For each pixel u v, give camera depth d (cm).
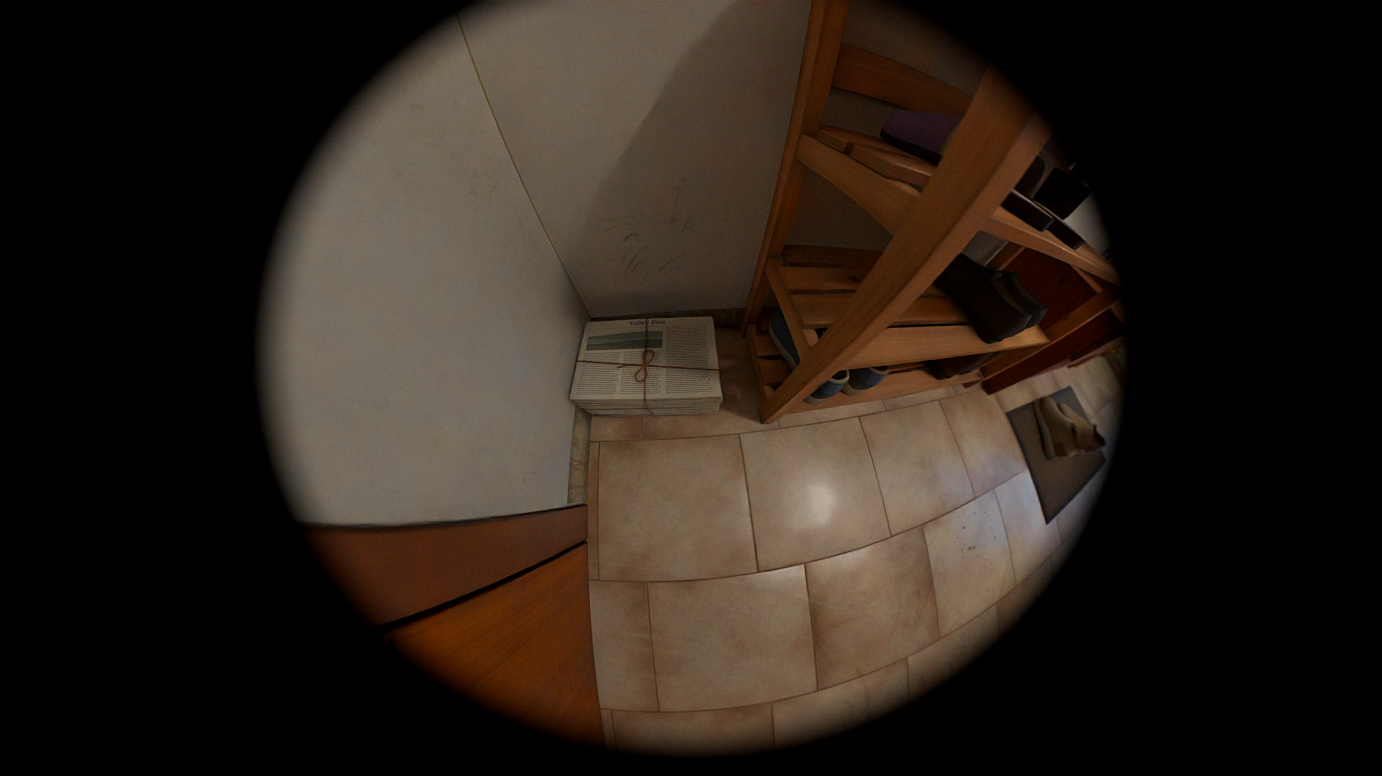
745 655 28.2
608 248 45.2
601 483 48.5
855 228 42.8
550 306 42.6
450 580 12.3
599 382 47.1
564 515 35.4
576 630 26.1
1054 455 38.3
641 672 26.1
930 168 15.1
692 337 52.8
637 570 38.6
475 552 16.3
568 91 20.5
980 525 36.2
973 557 32.2
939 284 37.9
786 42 16.4
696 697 22.8
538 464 33.4
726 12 13.6
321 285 7.6
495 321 27.4
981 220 9.3
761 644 29.4
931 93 16.9
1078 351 27.9
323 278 7.7
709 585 37.0
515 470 27.8
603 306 60.6
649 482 48.9
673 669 26.7
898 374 53.0
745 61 18.9
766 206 39.2
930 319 33.8
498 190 25.6
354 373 10.2
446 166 16.4
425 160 13.8
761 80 21.0
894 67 15.4
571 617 26.5
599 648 28.6
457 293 20.9
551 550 28.9
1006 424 50.2
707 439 54.3
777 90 22.1
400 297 14.2
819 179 34.0
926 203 11.4
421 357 16.4
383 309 12.6
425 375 16.7
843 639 28.0
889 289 16.6
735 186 35.7
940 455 48.2
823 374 29.7
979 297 30.6
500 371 28.0
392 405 13.1
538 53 15.4
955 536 36.2
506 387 28.9
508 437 27.8
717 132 27.7
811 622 31.2
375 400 11.6
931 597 29.4
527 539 24.6
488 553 17.8
